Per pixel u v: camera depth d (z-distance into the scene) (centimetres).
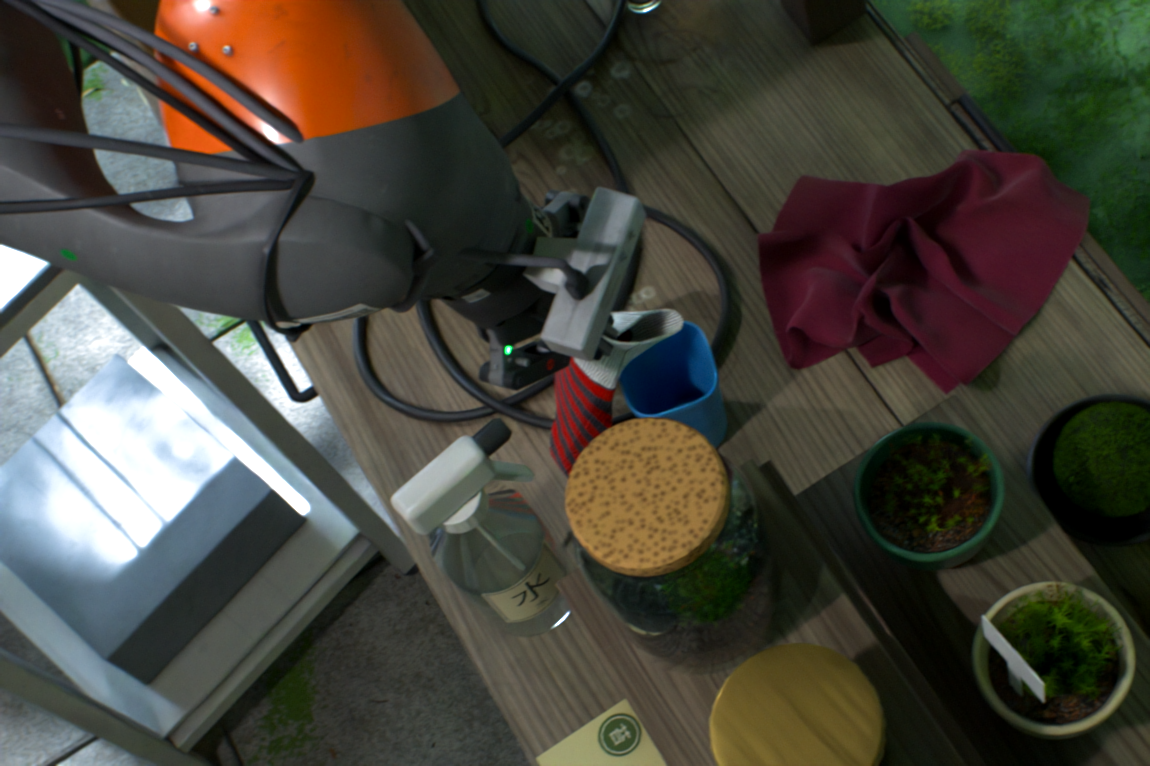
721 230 133.9
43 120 82.8
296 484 211.3
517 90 142.1
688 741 101.6
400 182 82.9
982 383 125.5
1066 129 228.5
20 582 212.7
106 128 255.8
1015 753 106.7
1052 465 121.3
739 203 134.6
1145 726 106.0
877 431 125.5
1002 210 129.5
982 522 106.8
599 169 137.9
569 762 120.1
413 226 84.1
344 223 81.2
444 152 85.1
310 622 220.9
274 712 217.2
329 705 216.2
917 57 136.6
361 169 81.4
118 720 190.6
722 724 90.9
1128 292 126.3
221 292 83.1
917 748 99.2
